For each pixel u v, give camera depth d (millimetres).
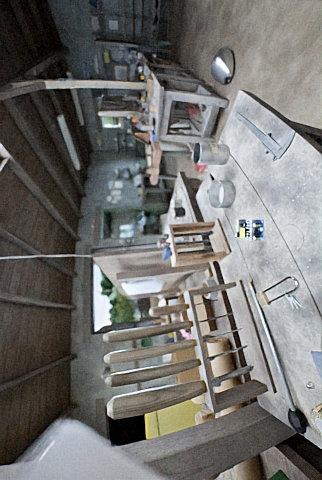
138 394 336
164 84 1473
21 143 1951
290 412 267
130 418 3945
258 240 399
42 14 2321
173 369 370
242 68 1213
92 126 4777
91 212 4217
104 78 3557
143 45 3140
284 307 323
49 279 2436
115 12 2572
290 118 907
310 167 242
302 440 348
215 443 319
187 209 905
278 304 340
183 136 1806
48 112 2672
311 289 260
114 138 5270
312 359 254
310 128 430
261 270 394
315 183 238
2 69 1545
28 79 1588
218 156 468
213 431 349
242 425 346
